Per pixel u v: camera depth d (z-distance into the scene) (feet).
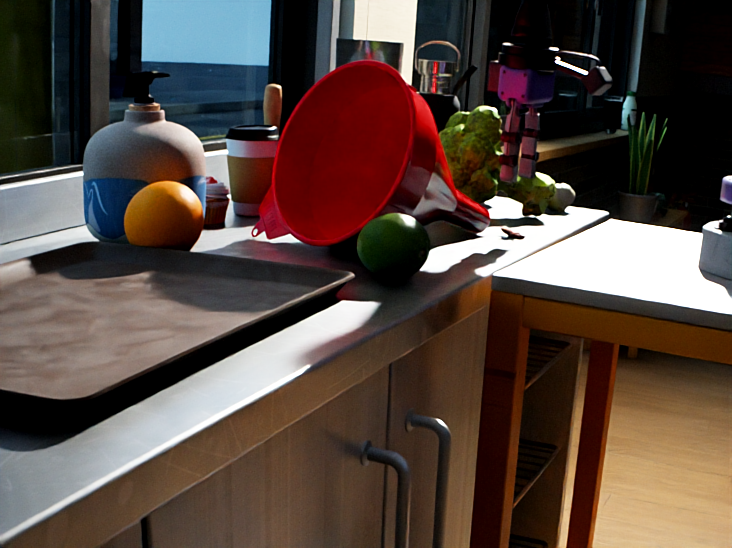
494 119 4.221
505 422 3.420
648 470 9.572
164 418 1.926
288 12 6.005
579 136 12.240
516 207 4.864
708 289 3.342
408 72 7.070
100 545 1.675
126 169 3.201
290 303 2.564
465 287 3.186
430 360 3.163
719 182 18.510
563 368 5.295
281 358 2.330
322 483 2.593
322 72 5.065
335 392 2.439
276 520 2.389
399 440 3.050
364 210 3.794
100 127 4.488
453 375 3.402
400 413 3.013
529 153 3.935
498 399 3.399
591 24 12.401
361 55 4.380
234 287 2.881
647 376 12.373
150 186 3.109
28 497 1.564
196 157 3.338
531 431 5.478
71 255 3.051
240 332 2.376
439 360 3.241
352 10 6.111
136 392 2.047
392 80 3.451
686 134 18.373
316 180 3.732
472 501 3.917
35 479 1.627
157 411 1.957
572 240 3.971
